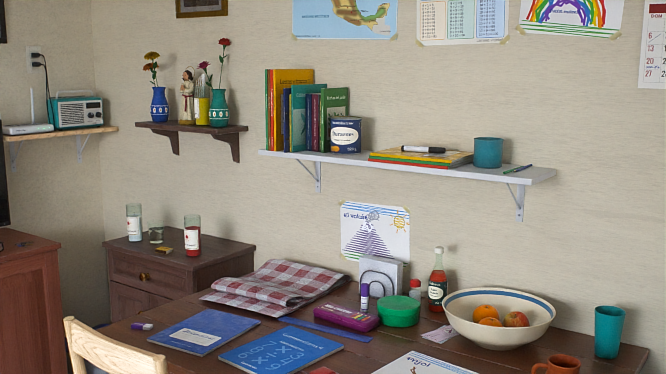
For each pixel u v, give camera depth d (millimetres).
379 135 2206
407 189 2175
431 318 2005
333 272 2308
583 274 1881
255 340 1813
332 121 2122
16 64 2736
